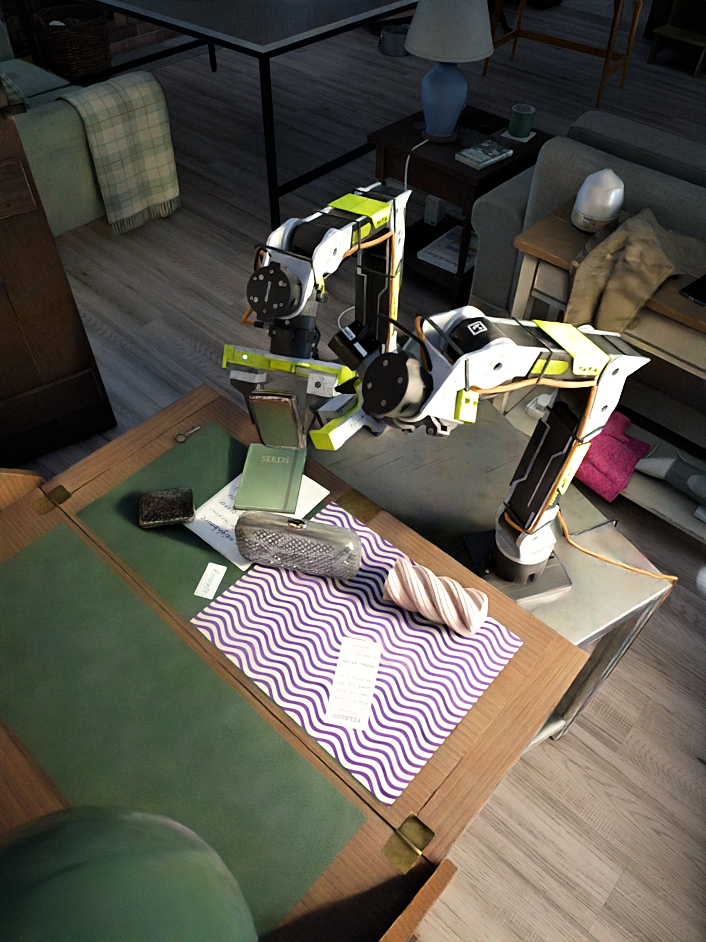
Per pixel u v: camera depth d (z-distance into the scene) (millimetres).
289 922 778
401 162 2510
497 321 726
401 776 889
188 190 3479
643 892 1468
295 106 4215
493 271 2350
